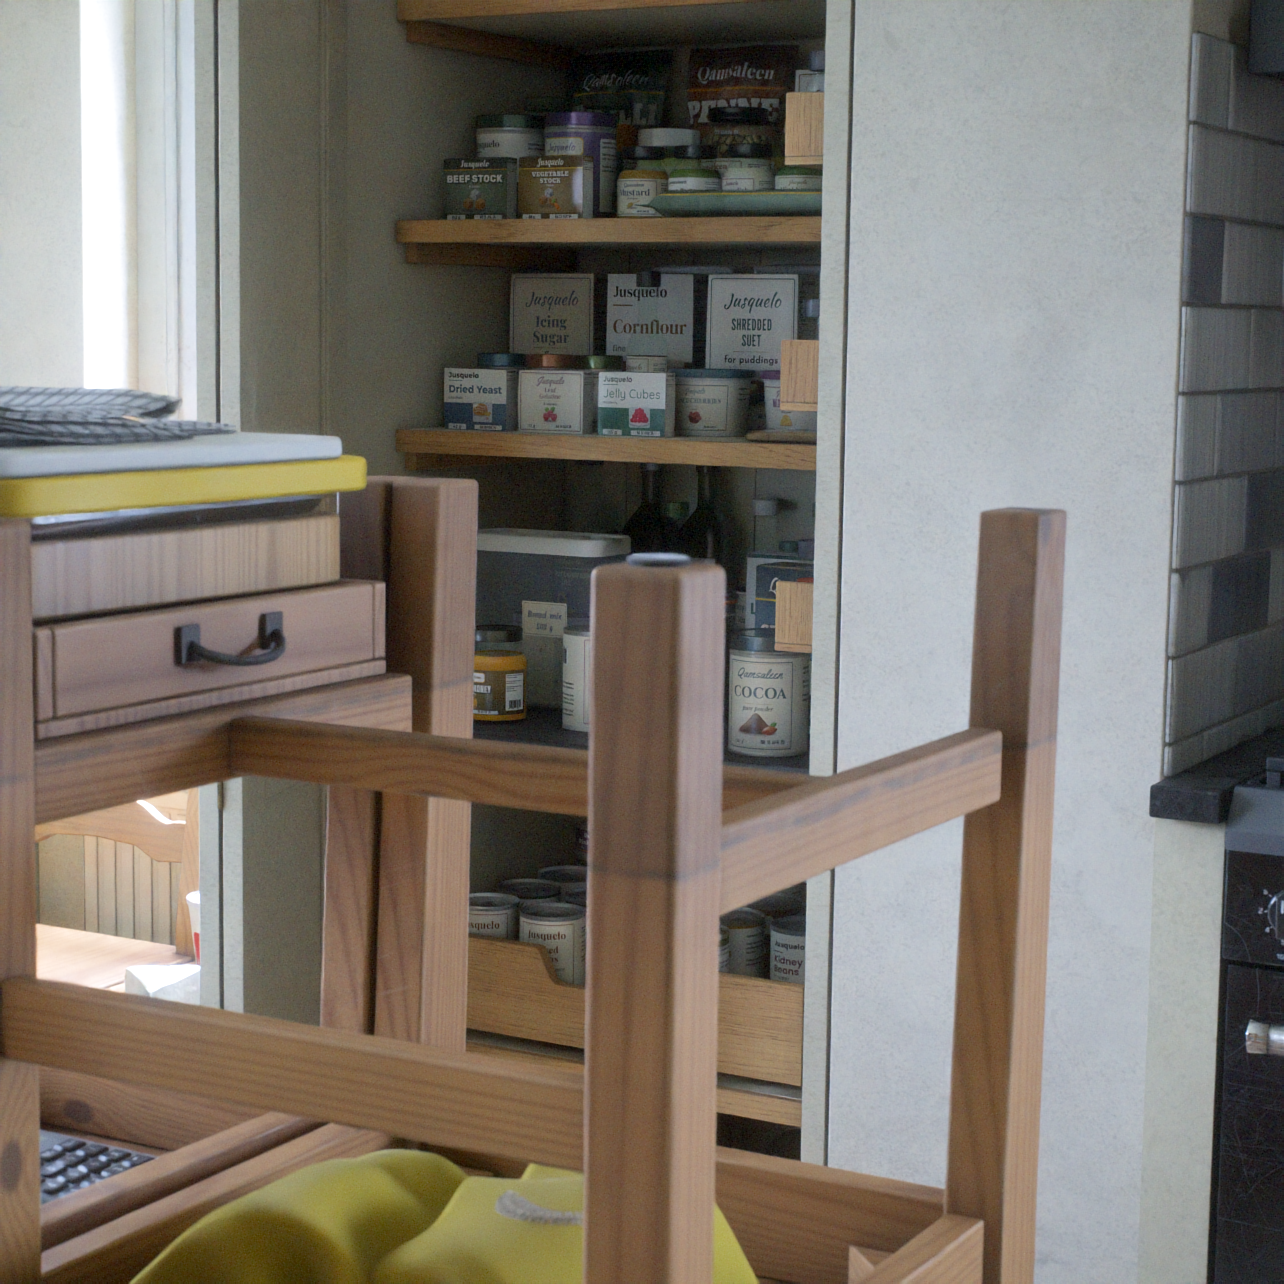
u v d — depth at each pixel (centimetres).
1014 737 134.7
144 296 379.8
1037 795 136.1
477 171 294.2
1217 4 233.1
